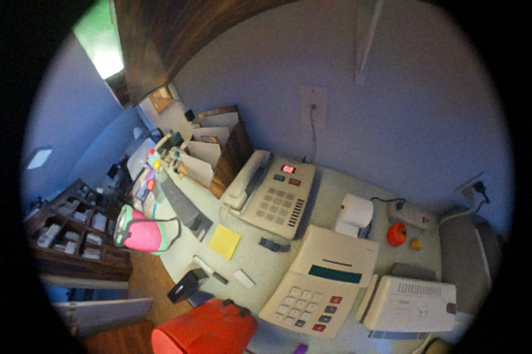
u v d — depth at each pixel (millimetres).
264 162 332
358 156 268
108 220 807
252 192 298
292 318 112
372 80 98
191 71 241
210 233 296
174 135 601
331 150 315
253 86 258
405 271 80
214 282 207
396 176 205
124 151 1748
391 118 125
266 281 204
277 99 269
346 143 265
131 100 141
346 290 125
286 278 179
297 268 168
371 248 144
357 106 168
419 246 87
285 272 212
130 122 1430
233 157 360
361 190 284
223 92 308
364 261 134
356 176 324
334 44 82
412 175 154
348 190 296
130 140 1829
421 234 114
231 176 378
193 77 268
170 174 517
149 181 455
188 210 258
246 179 288
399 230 135
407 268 81
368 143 217
